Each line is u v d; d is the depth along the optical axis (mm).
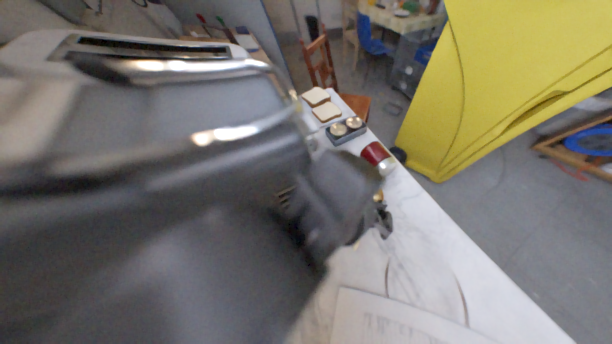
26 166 86
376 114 1877
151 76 150
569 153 1524
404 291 257
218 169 113
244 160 118
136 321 53
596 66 542
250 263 66
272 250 74
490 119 758
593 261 1084
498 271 285
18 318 133
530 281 983
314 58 2770
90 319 53
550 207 1261
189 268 61
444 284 266
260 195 164
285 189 305
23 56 259
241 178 130
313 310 240
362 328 232
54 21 368
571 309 945
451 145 987
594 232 1184
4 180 82
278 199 292
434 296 257
